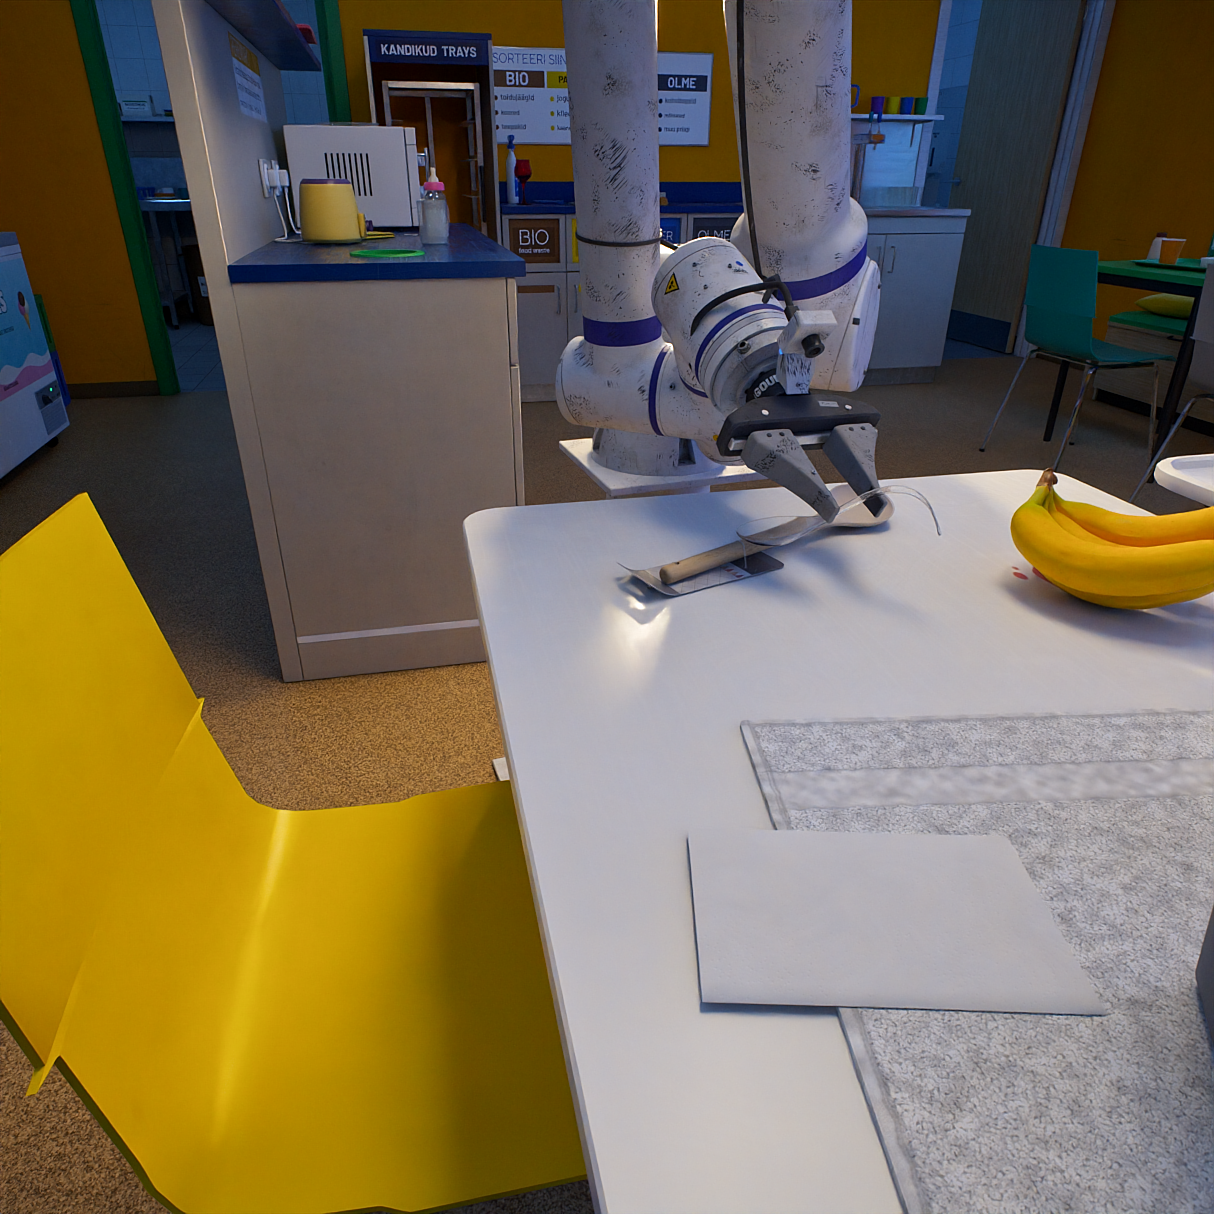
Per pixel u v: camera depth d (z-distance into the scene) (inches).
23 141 154.56
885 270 175.71
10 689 21.38
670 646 24.76
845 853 16.88
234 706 74.20
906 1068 12.91
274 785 64.63
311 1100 24.60
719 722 21.33
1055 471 128.40
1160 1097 12.52
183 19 55.21
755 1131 12.20
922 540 32.04
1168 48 173.63
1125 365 124.96
